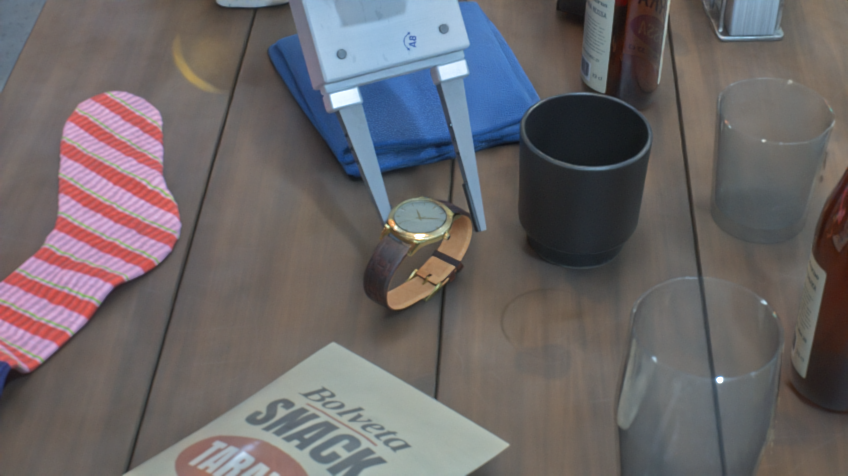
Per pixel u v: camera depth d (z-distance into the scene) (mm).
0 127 1155
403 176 1138
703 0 1357
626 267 1071
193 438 885
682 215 1121
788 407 973
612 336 1015
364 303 1026
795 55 1302
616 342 1011
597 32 1186
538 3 1344
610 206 1030
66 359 968
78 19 1279
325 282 1040
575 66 1268
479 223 1039
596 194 1020
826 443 950
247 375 967
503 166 1155
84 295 1004
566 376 983
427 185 1131
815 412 971
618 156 1089
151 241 1056
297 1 1020
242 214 1092
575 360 995
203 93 1206
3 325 982
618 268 1070
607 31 1179
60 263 1032
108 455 908
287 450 865
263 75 1231
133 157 1126
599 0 1172
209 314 1008
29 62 1225
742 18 1304
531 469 919
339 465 861
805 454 942
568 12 1316
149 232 1063
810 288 943
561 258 1061
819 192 1153
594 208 1027
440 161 1155
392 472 866
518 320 1022
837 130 1218
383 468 866
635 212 1055
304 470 852
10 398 939
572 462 926
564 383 978
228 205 1099
